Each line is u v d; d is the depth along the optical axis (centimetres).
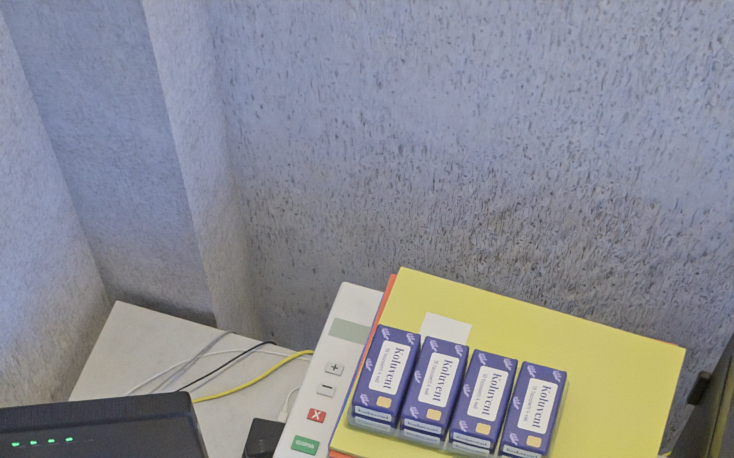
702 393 145.5
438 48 133.3
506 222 157.3
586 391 135.4
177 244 161.7
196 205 154.9
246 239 180.4
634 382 136.0
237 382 171.9
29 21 130.1
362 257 174.9
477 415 128.4
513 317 139.4
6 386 157.2
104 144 146.2
